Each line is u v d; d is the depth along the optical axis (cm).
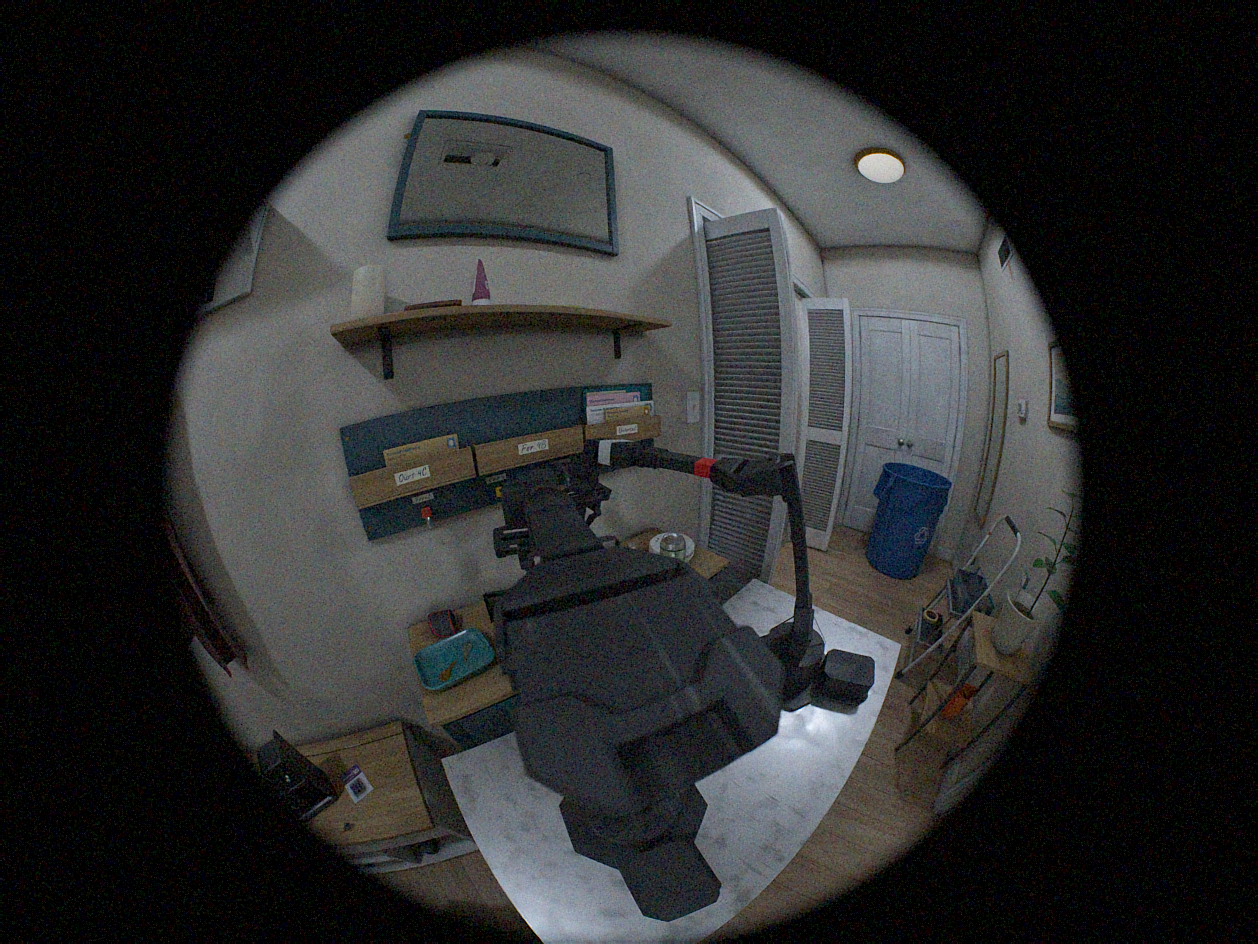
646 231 74.9
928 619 93.3
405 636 59.2
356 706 49.1
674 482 110.3
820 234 156.9
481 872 34.6
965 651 75.7
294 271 23.9
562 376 73.0
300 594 39.6
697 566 82.1
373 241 33.6
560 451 72.3
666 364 94.3
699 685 8.6
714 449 123.3
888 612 135.4
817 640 46.9
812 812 20.8
